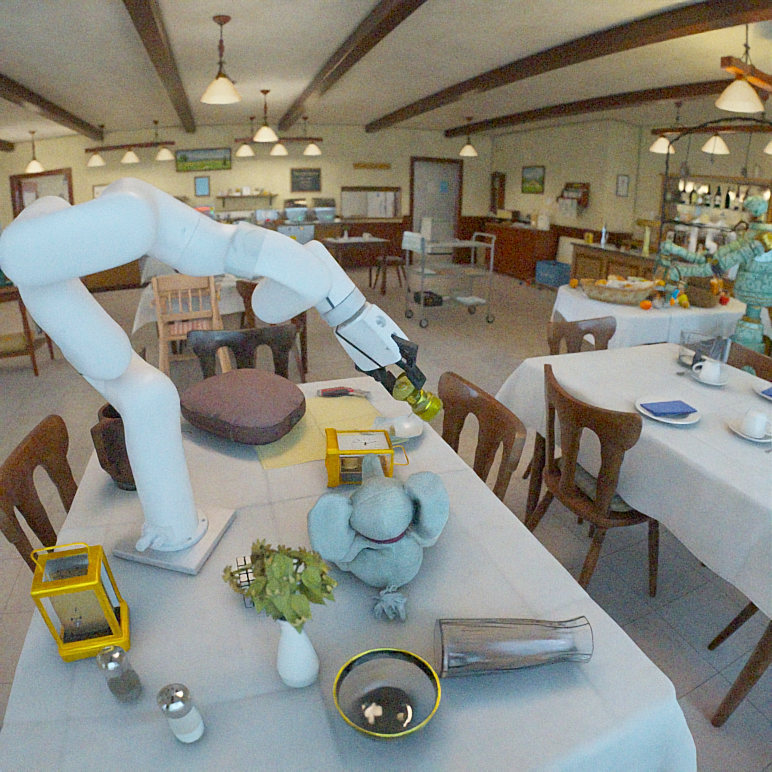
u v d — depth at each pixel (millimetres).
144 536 741
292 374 3723
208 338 1909
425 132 8647
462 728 500
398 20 2735
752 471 1023
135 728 466
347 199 12803
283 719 506
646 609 1528
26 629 1324
